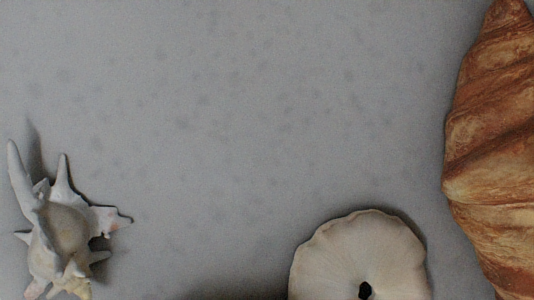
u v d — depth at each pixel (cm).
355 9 29.7
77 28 26.6
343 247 28.6
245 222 28.7
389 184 30.5
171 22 27.6
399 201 30.6
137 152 27.4
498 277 30.1
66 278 25.2
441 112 31.0
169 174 27.8
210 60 28.1
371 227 28.9
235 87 28.4
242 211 28.7
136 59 27.3
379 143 30.3
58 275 23.4
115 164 27.2
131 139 27.3
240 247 28.7
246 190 28.7
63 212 25.5
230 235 28.6
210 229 28.3
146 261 27.7
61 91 26.5
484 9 31.4
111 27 27.0
